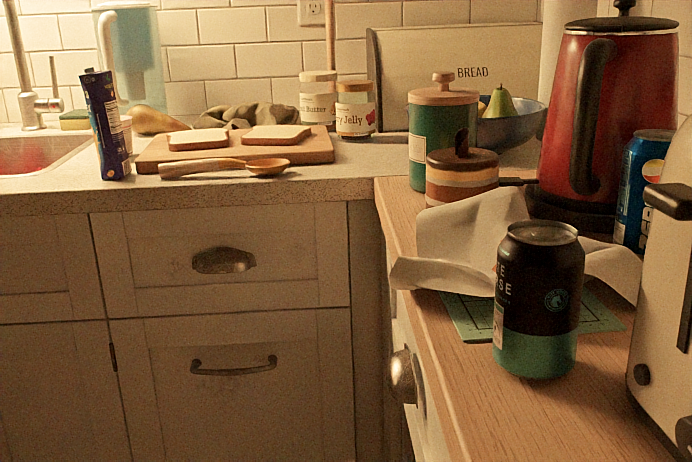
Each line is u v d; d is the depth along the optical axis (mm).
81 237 1015
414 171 882
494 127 984
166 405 1136
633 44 670
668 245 361
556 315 429
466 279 570
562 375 461
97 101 965
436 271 571
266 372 1122
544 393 441
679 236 351
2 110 1521
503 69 1270
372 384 1154
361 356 1134
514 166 999
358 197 985
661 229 369
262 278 1061
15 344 1074
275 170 983
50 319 1061
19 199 964
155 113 1306
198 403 1137
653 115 688
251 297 1063
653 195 324
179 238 1031
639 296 401
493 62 1275
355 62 1518
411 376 686
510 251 432
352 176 979
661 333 371
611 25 669
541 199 775
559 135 735
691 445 330
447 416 437
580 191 678
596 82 630
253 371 1068
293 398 1142
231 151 1067
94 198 968
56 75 1499
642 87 679
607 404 427
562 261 418
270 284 1057
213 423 1153
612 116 690
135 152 1186
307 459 1188
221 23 1476
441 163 741
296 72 1520
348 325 1088
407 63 1272
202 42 1488
